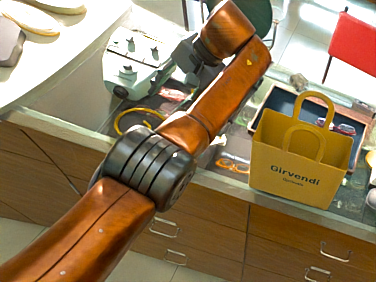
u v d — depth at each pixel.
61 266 0.379
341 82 2.576
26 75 0.877
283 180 0.847
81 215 0.403
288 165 0.792
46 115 0.851
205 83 0.724
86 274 0.393
